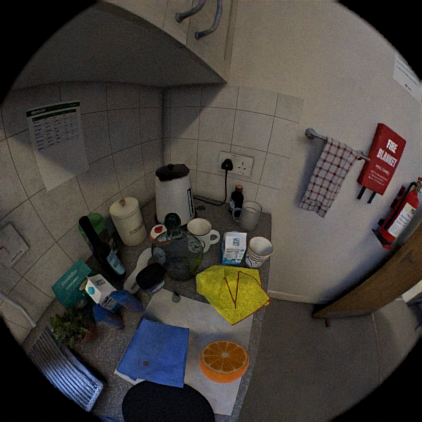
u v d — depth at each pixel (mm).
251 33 258
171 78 336
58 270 234
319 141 429
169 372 161
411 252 284
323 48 208
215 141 565
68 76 115
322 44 198
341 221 566
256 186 624
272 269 920
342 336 691
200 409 100
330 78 272
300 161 503
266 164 555
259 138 504
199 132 560
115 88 274
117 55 123
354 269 692
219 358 173
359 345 543
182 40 126
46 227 201
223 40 242
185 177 444
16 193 110
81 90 181
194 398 122
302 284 935
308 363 577
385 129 246
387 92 175
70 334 113
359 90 243
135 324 245
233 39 278
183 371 175
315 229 645
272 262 878
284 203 630
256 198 657
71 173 254
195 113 514
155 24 72
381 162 318
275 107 415
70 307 182
